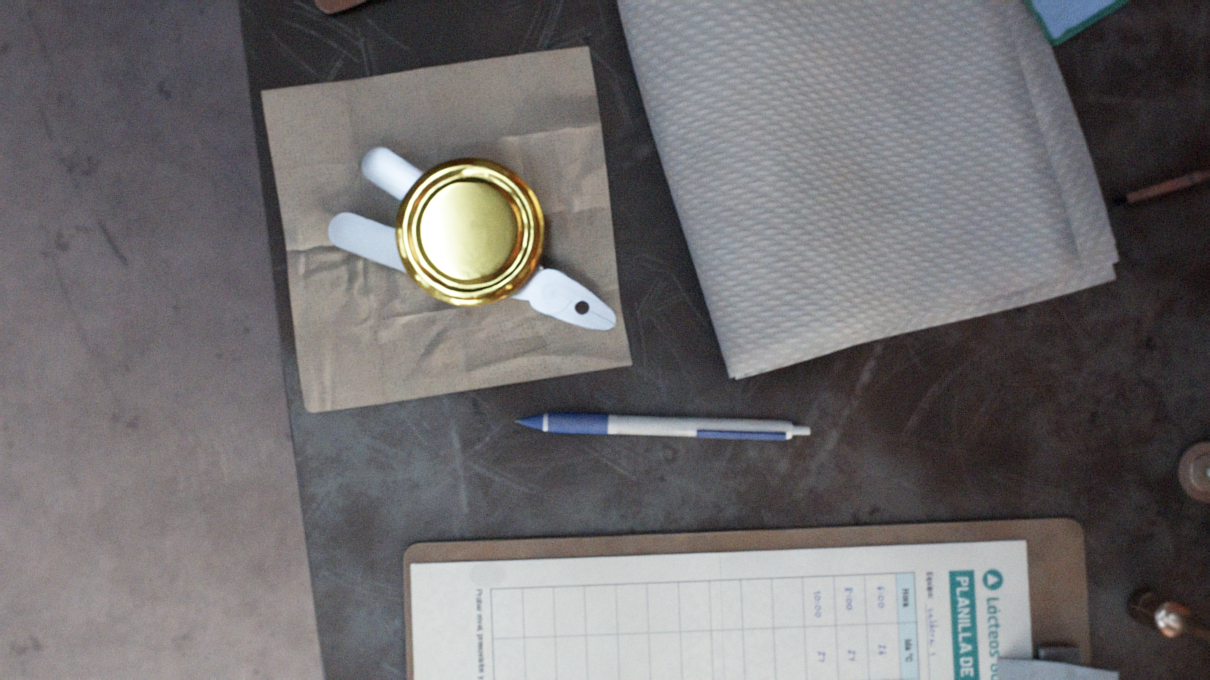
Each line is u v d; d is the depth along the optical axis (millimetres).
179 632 1284
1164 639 395
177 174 1309
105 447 1294
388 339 397
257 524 1290
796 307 363
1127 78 405
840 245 374
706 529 397
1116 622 395
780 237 365
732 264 373
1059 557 393
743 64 368
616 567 392
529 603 391
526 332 397
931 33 396
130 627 1284
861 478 398
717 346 400
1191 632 360
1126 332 400
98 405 1296
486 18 405
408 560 393
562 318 387
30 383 1297
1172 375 399
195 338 1300
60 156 1310
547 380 399
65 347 1299
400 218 378
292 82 404
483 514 397
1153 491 397
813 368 399
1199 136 404
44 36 1317
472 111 401
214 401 1296
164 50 1316
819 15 381
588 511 397
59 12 1318
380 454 398
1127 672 394
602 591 392
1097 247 395
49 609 1285
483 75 402
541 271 390
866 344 400
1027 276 392
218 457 1293
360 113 401
